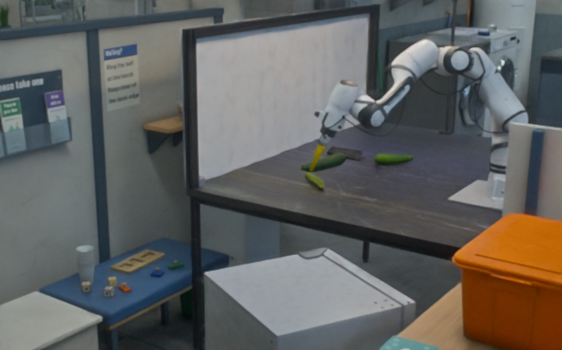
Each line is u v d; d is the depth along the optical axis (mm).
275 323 2246
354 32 4447
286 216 3195
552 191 2466
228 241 4179
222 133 3608
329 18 4113
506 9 7172
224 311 2477
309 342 2235
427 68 3129
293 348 2214
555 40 7541
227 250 4197
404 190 3442
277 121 3962
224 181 3548
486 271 2042
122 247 3965
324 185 3433
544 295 1995
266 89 3839
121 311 3305
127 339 3978
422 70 3116
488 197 3313
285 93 3978
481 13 7310
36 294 3412
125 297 3390
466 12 7504
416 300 4430
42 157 3470
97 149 3705
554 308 1990
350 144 4196
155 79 3961
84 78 3589
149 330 4070
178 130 3899
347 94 3024
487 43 6410
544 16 7547
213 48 3462
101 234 3814
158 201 4125
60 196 3587
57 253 3628
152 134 3962
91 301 3351
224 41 3519
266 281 2518
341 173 3682
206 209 4213
